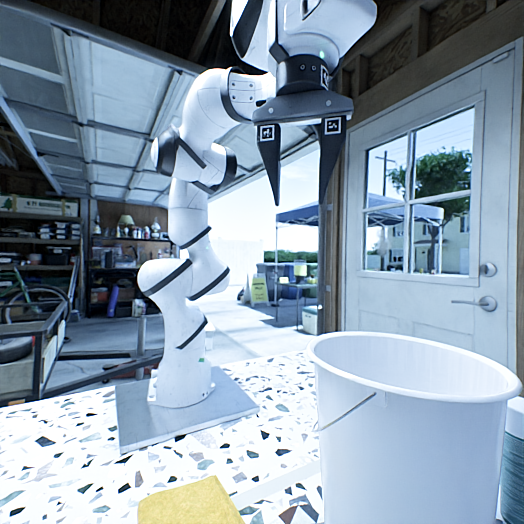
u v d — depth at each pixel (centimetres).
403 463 34.2
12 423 73.6
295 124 36.6
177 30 356.5
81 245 536.2
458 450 33.3
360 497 37.2
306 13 30.2
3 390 151.8
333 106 34.1
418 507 34.0
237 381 96.4
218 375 97.3
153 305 564.7
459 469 33.4
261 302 673.7
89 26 146.1
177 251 647.8
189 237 79.3
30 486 53.9
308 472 57.6
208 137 68.9
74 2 318.6
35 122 339.2
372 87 189.5
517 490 46.4
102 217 598.2
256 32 39.7
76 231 542.1
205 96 59.1
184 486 51.9
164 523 45.1
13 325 238.8
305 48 33.3
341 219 209.2
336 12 29.3
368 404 35.8
